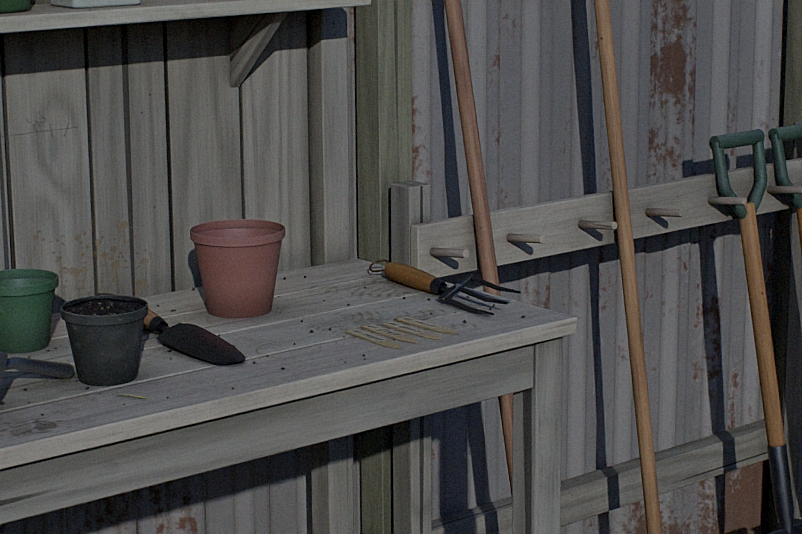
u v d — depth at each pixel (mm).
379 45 2899
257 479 2964
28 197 2505
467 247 2961
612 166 3137
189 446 2138
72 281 2571
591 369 3424
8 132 2471
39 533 2727
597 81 3308
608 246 3434
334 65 2766
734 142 3320
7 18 2279
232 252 2452
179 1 2488
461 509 3303
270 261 2483
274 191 2769
